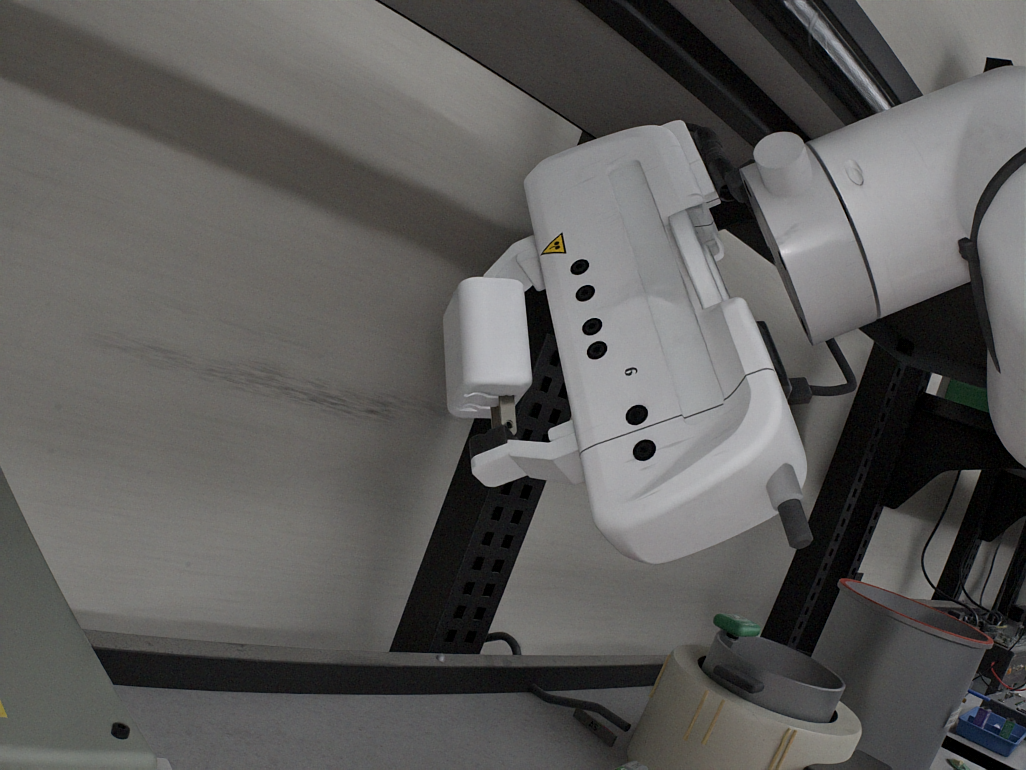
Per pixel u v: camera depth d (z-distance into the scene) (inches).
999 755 46.93
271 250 29.34
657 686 30.31
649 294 13.36
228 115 26.86
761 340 11.55
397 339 33.87
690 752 27.37
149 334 27.24
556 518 42.93
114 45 23.65
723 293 13.12
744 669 28.18
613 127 27.85
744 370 11.32
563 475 13.18
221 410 29.74
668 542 11.78
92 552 27.74
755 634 31.13
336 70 28.89
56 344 25.19
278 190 28.85
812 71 17.47
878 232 11.62
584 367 13.01
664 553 12.01
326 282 31.12
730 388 11.62
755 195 12.27
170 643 24.09
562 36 21.34
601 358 12.97
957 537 77.16
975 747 47.36
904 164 11.47
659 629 52.21
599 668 37.58
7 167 22.61
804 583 52.80
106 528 27.90
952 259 11.72
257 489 31.55
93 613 28.26
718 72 18.55
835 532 52.43
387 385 34.16
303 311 30.84
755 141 21.07
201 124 26.35
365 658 29.02
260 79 27.19
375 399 33.97
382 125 30.73
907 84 44.86
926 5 54.66
